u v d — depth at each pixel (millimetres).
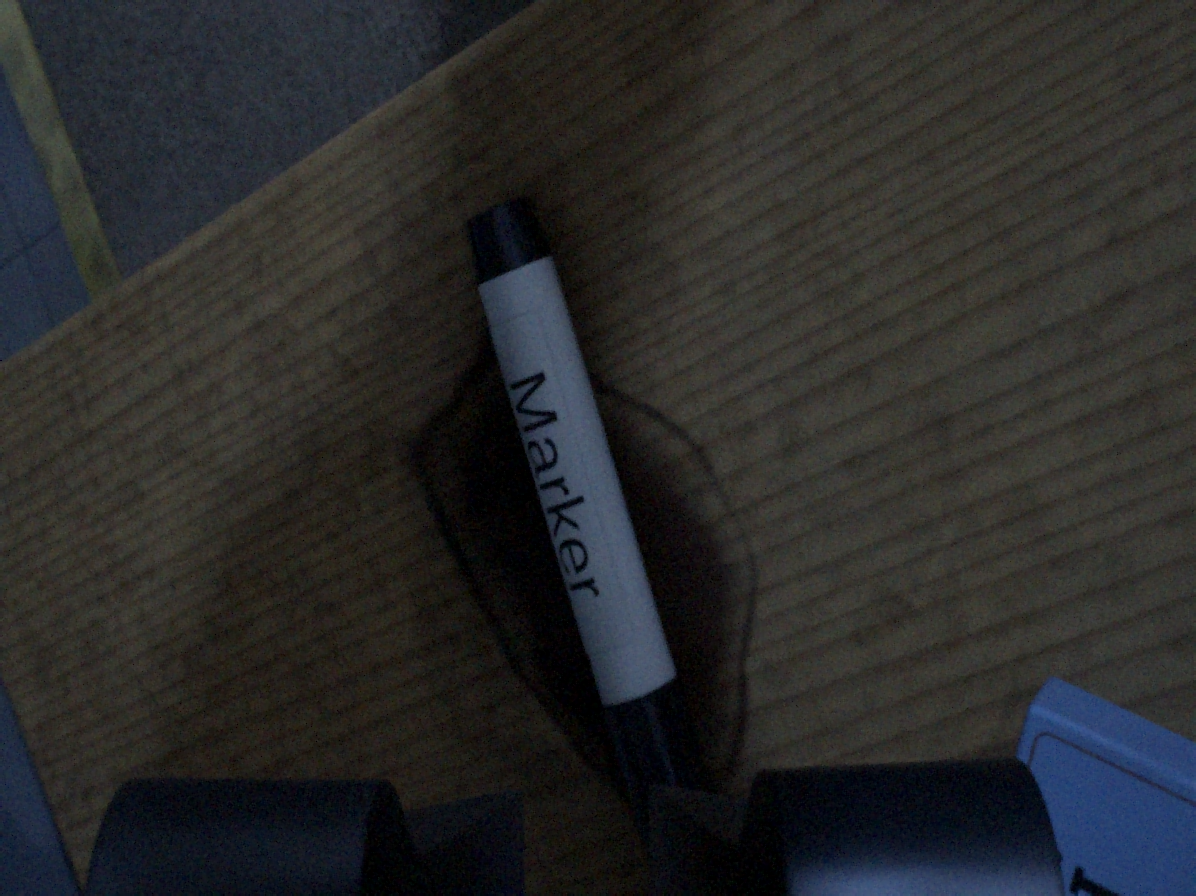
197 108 1398
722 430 374
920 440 353
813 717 377
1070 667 348
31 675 490
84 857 494
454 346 402
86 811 490
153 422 450
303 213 415
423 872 146
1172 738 336
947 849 125
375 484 420
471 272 396
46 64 1464
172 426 447
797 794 128
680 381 376
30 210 1504
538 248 374
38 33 1461
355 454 421
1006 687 355
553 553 399
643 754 376
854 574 366
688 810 172
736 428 372
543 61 377
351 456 422
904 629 363
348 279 413
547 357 372
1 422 476
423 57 1290
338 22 1319
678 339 375
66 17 1444
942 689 361
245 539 443
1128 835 332
